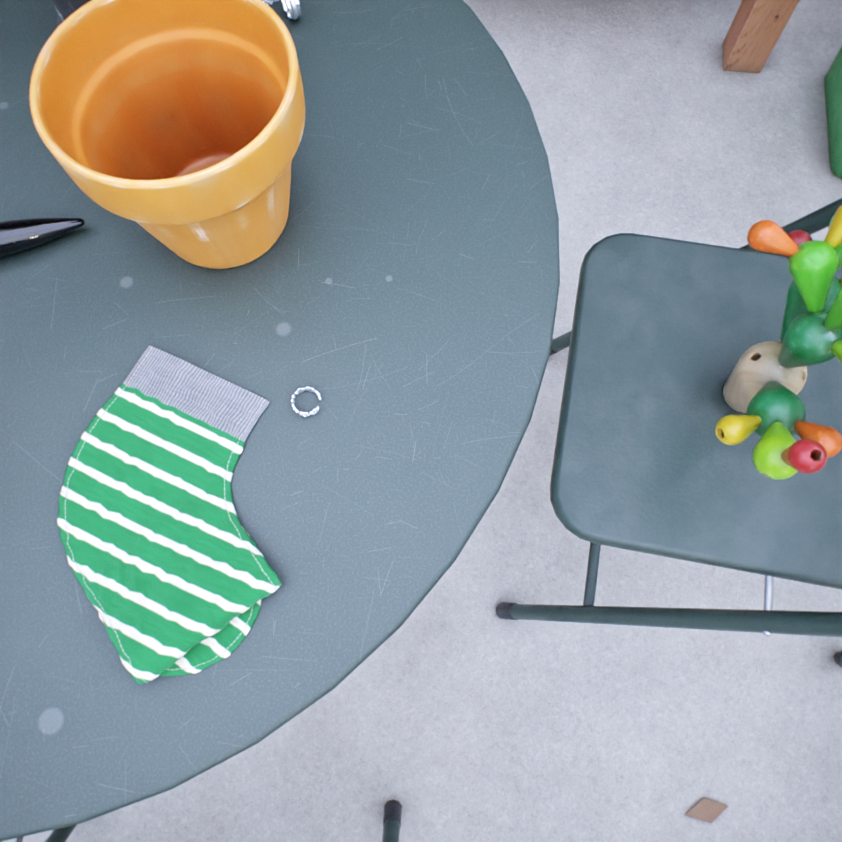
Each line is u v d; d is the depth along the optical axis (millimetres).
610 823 1019
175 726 408
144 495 450
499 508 1169
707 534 709
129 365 482
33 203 526
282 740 1069
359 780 1048
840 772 1030
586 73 1446
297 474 453
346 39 566
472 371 472
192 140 505
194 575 421
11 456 464
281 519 444
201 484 451
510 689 1081
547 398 1227
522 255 498
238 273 501
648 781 1034
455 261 498
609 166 1373
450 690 1083
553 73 1449
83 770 403
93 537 443
